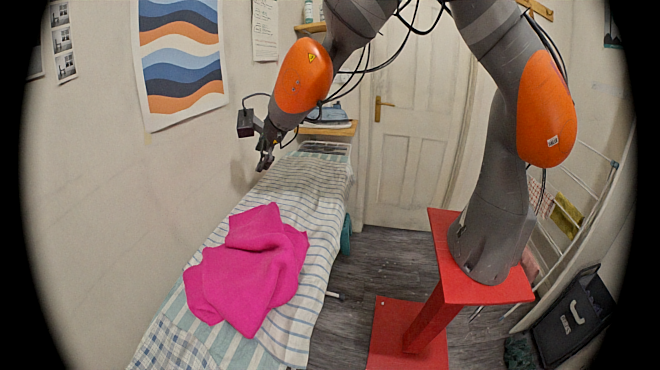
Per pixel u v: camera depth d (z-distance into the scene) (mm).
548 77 122
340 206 515
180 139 348
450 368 552
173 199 333
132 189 221
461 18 211
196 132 398
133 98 208
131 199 218
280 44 779
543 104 137
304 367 199
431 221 508
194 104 374
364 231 1549
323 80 332
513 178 259
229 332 218
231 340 207
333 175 654
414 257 1251
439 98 1015
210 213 464
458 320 761
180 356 156
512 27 145
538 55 128
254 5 524
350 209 1481
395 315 894
